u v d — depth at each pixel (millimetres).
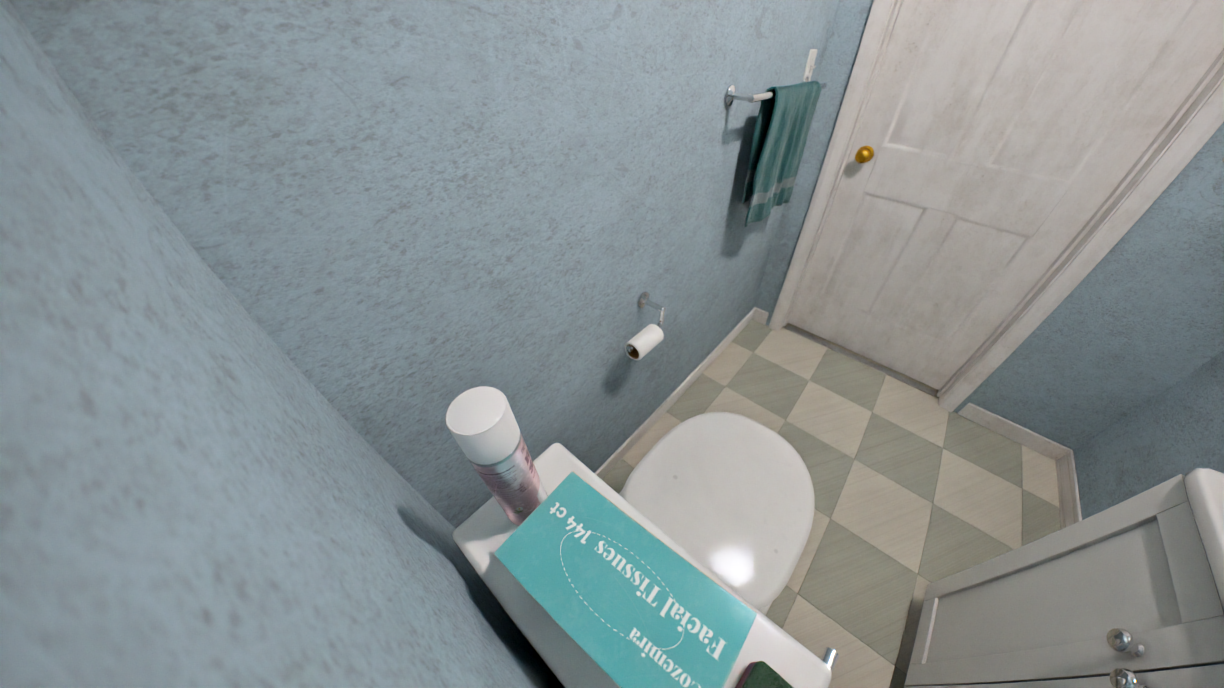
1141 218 834
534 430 829
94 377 87
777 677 290
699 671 258
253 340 281
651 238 844
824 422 1472
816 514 1184
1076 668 433
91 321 99
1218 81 631
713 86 752
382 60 317
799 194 1481
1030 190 1027
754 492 801
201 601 76
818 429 1447
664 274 976
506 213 513
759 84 902
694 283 1163
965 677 612
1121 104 804
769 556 698
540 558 323
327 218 344
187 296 197
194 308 196
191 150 245
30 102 127
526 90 446
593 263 721
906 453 1345
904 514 1166
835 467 1314
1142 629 387
